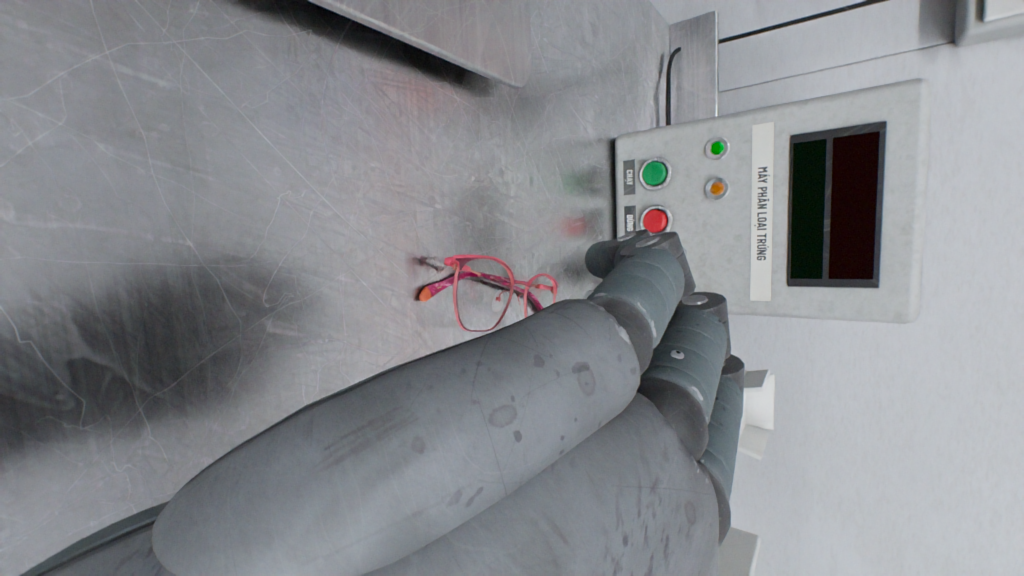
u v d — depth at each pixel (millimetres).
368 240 206
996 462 505
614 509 57
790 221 352
